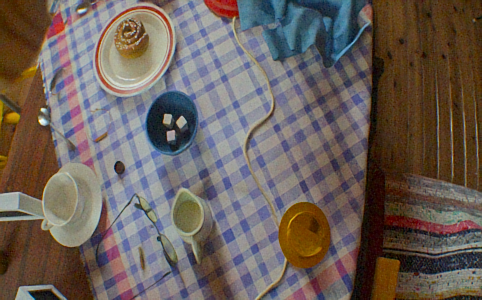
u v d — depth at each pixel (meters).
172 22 0.661
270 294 0.517
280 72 0.627
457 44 1.520
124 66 0.627
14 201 0.457
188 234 0.462
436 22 1.555
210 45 0.644
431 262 0.755
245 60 0.634
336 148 0.585
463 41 1.527
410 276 0.757
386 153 1.353
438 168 1.332
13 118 1.258
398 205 0.811
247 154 0.582
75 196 0.548
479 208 0.802
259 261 0.532
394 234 0.791
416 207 0.803
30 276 0.518
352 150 0.584
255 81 0.621
